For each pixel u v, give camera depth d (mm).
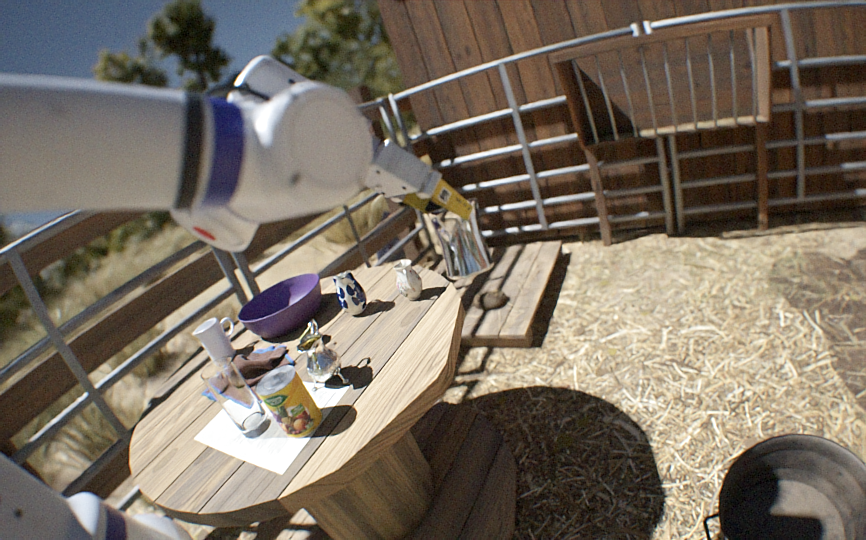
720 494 641
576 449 1085
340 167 288
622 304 1667
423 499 990
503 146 2370
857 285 1107
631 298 1688
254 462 557
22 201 147
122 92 184
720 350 1200
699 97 1642
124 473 997
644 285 1741
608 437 1080
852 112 1341
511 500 956
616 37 1722
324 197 278
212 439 639
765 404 924
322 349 694
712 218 2006
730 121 1564
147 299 1194
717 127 1554
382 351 772
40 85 140
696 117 1561
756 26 1120
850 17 1123
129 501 903
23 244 736
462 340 1762
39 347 756
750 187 1822
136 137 187
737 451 843
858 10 1079
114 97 177
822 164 1562
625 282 1821
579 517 875
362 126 305
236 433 641
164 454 623
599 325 1598
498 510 939
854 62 1168
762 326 1202
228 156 241
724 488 660
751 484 724
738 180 1760
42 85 141
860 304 1026
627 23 1725
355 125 299
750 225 1856
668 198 1988
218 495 499
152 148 197
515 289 1934
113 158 179
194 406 769
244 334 1070
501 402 1378
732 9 1440
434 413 1381
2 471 180
